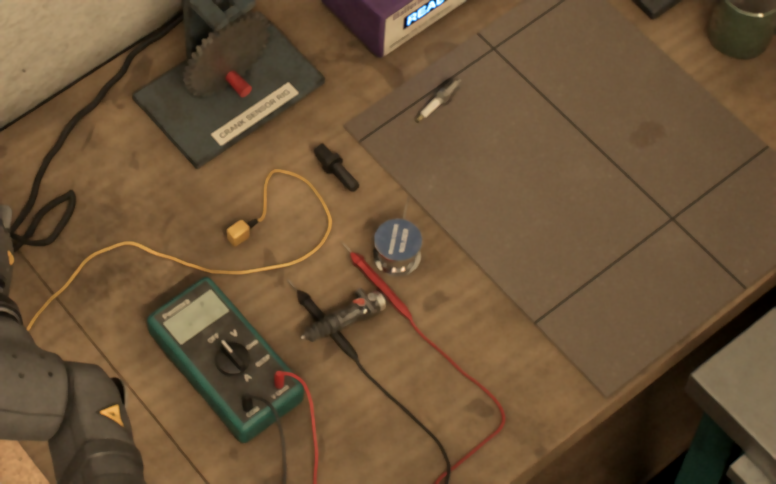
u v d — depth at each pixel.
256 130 2.376
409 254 2.227
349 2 2.398
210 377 2.152
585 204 2.297
